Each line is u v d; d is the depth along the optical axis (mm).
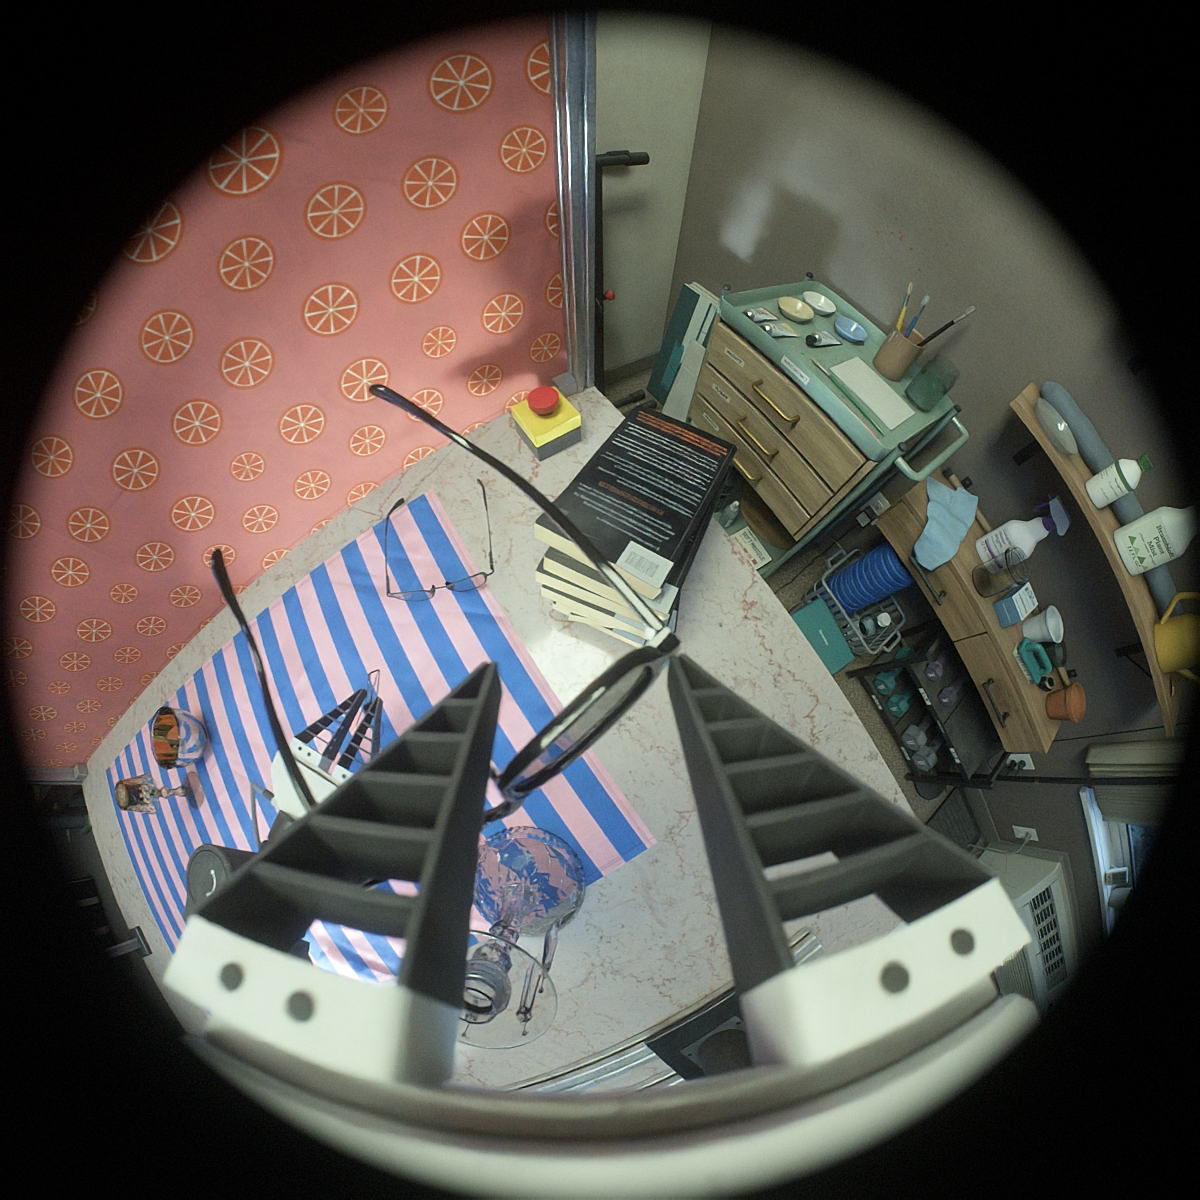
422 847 52
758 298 678
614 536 299
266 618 441
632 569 289
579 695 80
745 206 710
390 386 375
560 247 328
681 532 304
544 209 277
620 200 772
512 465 505
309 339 263
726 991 319
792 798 71
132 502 228
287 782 270
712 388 835
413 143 157
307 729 305
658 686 431
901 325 551
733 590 463
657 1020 318
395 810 66
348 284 243
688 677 99
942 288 474
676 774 405
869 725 1174
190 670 415
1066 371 340
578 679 432
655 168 697
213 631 433
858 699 1199
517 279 345
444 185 207
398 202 201
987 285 384
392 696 420
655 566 292
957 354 544
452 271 295
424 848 53
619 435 343
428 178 194
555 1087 260
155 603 332
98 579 235
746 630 450
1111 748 456
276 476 362
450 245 268
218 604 430
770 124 453
